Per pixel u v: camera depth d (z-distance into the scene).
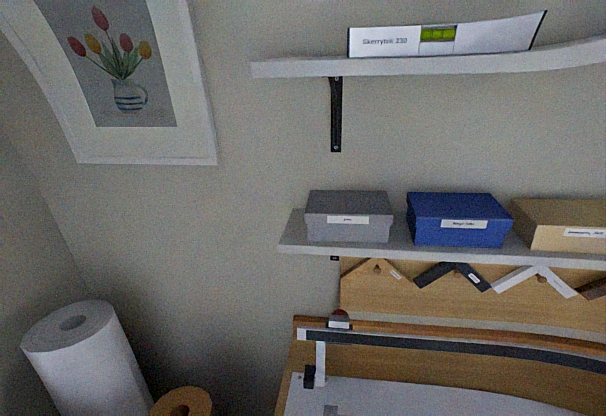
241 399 1.243
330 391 0.790
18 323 0.855
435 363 0.870
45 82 0.704
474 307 0.857
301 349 0.925
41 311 0.902
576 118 0.627
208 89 0.688
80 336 0.743
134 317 1.086
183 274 0.960
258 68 0.449
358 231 0.639
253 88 0.675
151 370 1.226
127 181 0.827
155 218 0.873
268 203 0.805
